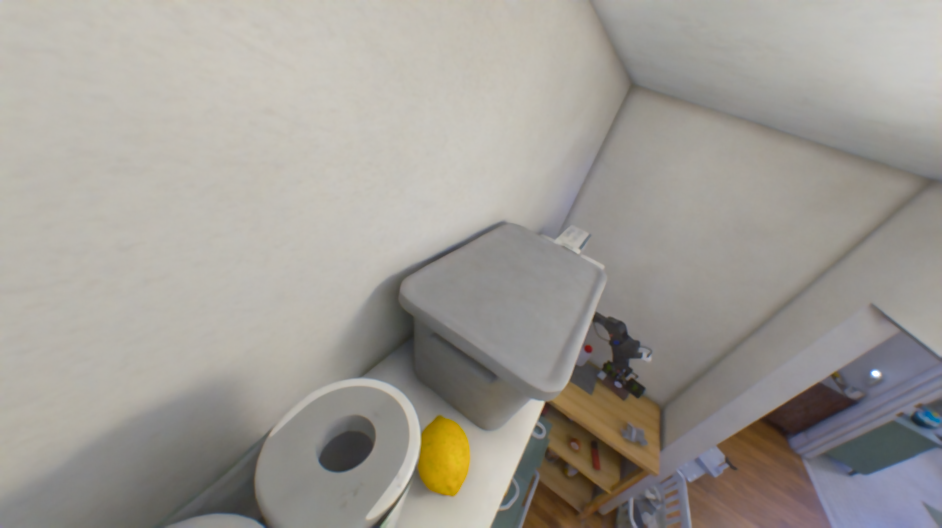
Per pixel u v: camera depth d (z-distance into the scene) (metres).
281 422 0.218
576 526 1.914
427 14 0.257
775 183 1.179
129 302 0.181
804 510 2.510
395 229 0.373
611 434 1.548
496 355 0.350
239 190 0.202
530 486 2.026
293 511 0.181
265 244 0.237
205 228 0.196
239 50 0.166
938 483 3.294
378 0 0.216
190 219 0.187
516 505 1.286
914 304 0.831
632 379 1.329
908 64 0.349
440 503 0.383
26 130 0.123
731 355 1.469
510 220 0.773
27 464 0.179
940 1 0.240
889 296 0.908
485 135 0.445
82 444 0.198
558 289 0.521
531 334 0.403
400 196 0.349
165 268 0.188
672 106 1.246
